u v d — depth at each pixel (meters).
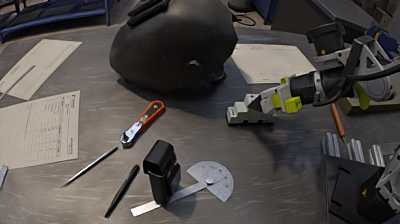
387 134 0.566
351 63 0.290
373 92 0.274
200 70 0.464
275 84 0.645
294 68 0.715
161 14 0.432
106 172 0.416
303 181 0.443
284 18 2.169
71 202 0.363
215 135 0.503
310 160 0.480
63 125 0.473
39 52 0.659
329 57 0.330
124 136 0.445
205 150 0.475
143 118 0.495
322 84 0.372
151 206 0.382
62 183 0.384
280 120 0.552
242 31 0.844
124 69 0.528
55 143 0.439
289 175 0.451
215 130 0.512
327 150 0.476
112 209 0.369
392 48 0.853
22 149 0.413
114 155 0.443
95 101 0.532
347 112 0.590
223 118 0.537
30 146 0.422
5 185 0.348
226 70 0.661
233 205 0.400
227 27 0.454
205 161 0.455
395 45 0.853
